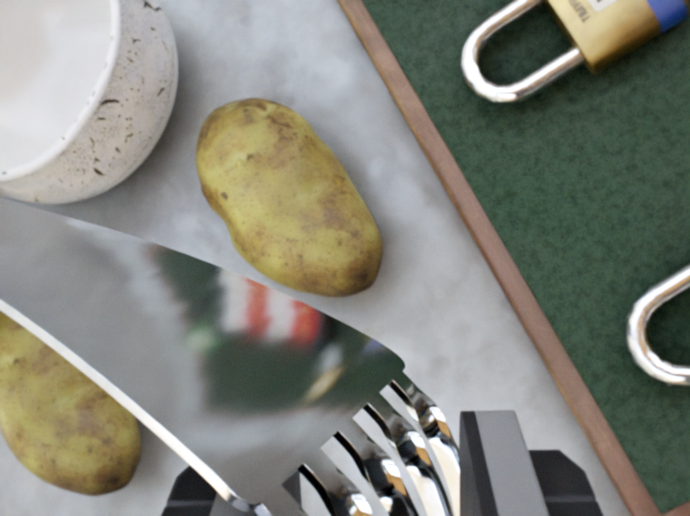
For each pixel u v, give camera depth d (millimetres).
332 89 412
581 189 351
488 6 377
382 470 110
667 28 342
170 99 402
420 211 388
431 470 119
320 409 110
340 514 99
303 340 125
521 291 355
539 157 359
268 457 96
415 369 378
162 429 92
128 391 95
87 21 445
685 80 344
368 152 401
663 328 333
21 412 389
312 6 423
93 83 444
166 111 401
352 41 412
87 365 97
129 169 402
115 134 376
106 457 383
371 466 109
